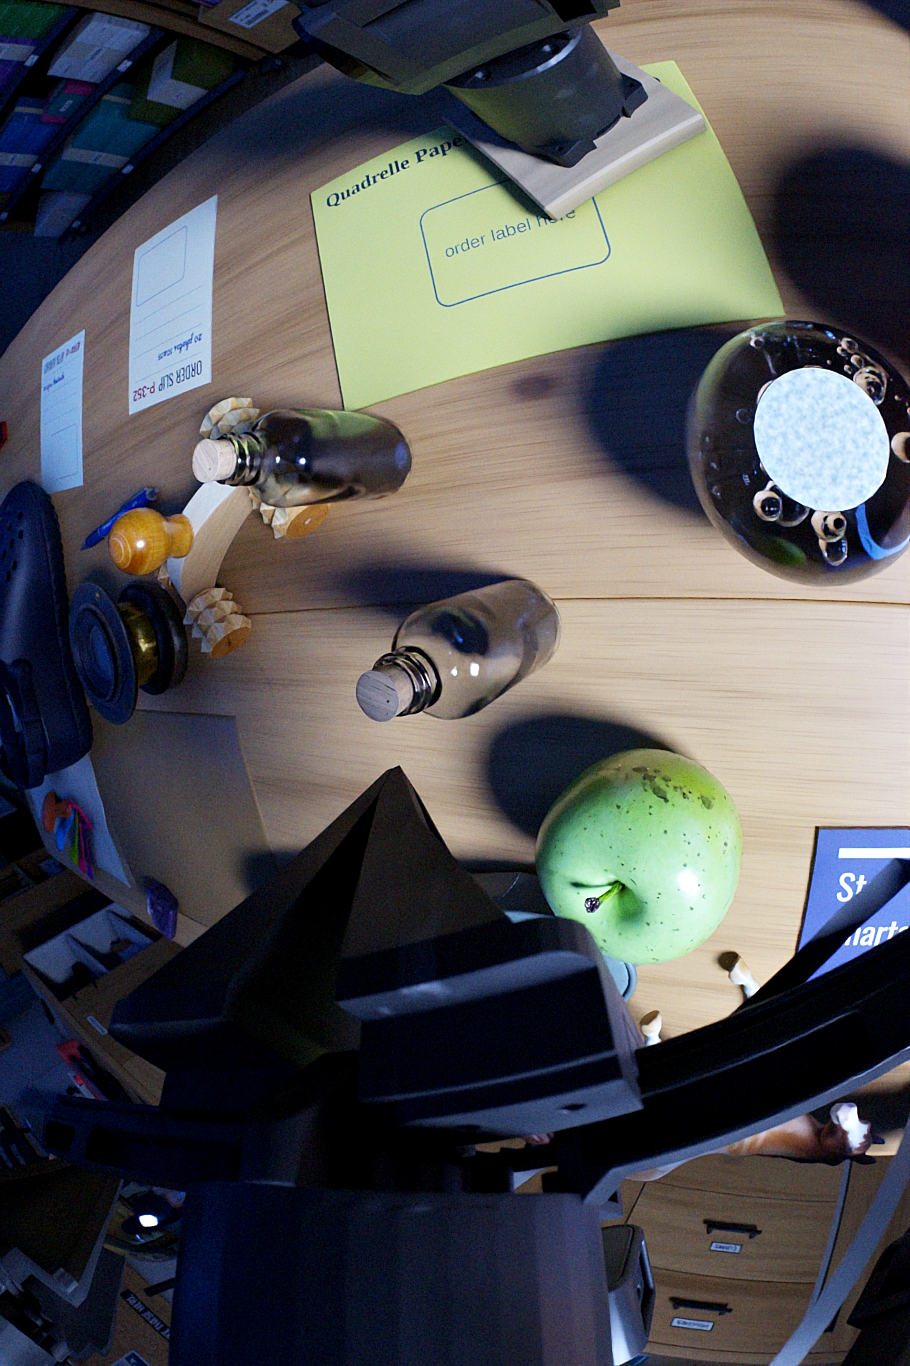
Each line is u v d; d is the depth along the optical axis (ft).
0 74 1.668
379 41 0.225
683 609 0.692
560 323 0.642
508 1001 0.191
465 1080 0.171
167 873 1.697
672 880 0.551
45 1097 5.773
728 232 0.483
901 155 0.295
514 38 0.243
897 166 0.309
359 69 0.288
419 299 0.726
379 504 0.883
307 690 1.084
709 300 0.535
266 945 0.257
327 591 0.988
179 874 1.646
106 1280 0.395
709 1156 3.102
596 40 0.305
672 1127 0.181
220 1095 0.236
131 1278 3.201
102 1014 5.323
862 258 0.409
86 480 1.341
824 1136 0.587
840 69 0.260
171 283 0.978
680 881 0.549
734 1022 0.196
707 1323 1.647
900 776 0.579
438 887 0.243
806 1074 0.169
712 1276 2.044
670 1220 2.637
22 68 1.724
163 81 2.818
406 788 0.393
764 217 0.455
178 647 1.231
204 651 1.056
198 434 1.054
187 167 0.863
